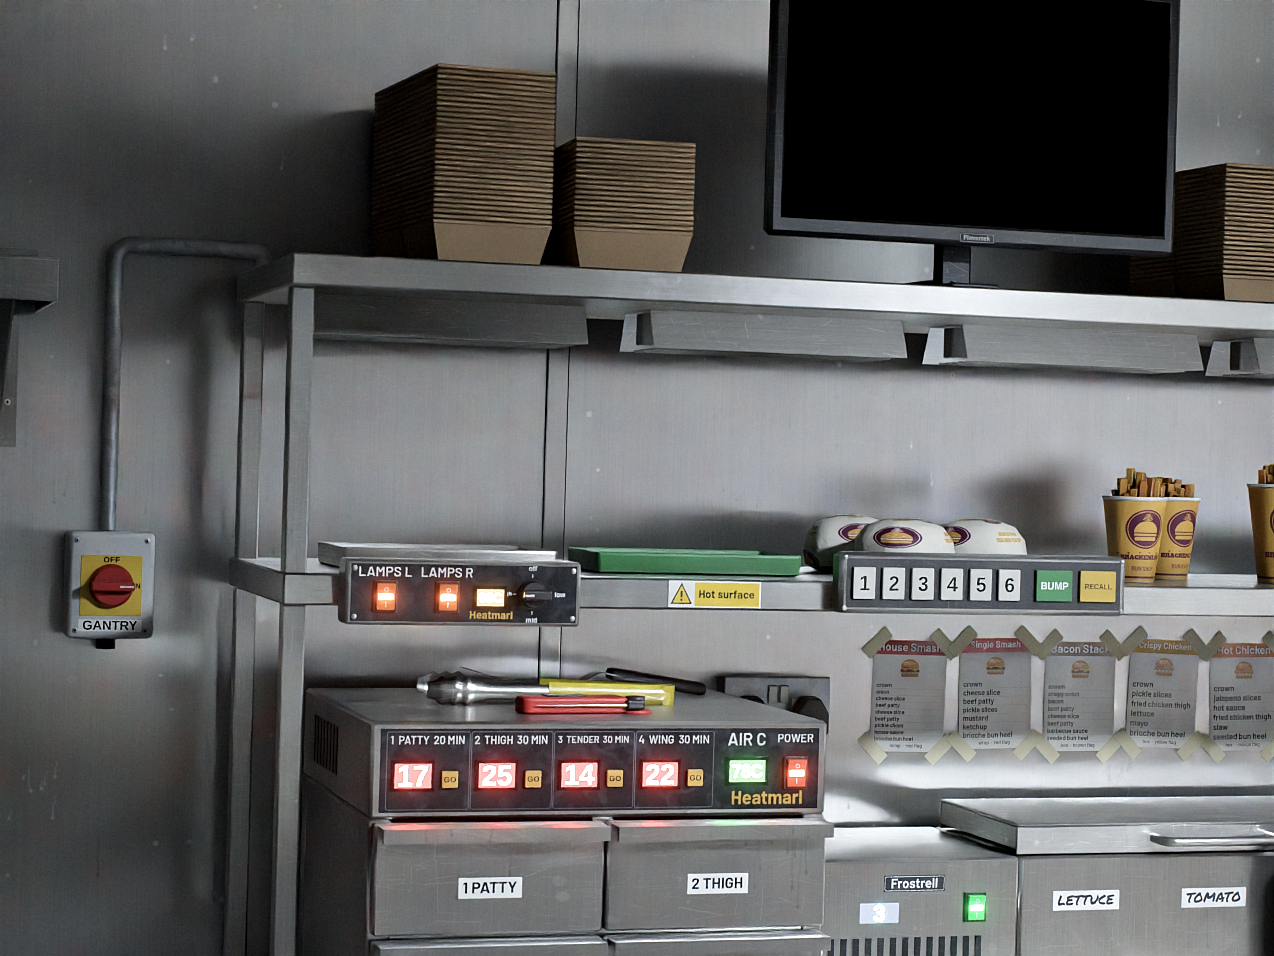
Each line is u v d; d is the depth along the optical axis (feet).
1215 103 12.045
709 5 11.336
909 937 10.607
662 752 9.656
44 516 10.552
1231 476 12.092
